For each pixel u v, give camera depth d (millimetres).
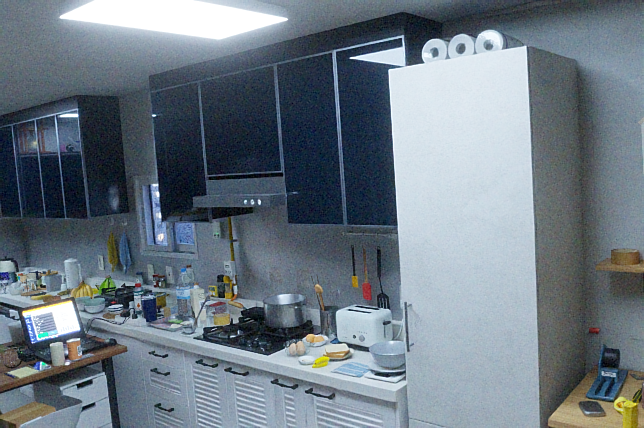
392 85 2246
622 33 2205
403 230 2289
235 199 3029
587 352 2426
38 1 1899
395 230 2961
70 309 3676
